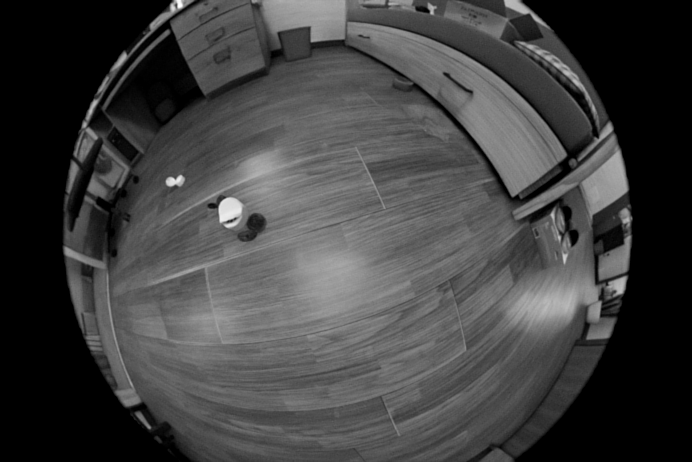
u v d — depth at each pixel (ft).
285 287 0.955
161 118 1.690
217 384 0.634
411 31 1.070
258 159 1.275
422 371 0.770
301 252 1.028
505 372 0.639
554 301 0.800
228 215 0.989
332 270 0.998
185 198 1.157
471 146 1.437
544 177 0.731
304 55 2.293
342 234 1.071
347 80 1.818
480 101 0.997
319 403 0.685
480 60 0.646
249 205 1.128
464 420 0.497
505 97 0.687
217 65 1.269
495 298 0.915
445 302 0.930
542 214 1.051
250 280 0.956
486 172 1.319
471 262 1.017
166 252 0.968
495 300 0.910
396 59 1.750
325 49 2.749
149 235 1.008
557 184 0.525
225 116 1.593
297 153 1.288
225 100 1.810
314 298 0.940
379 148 1.319
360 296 0.950
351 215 1.114
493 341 0.791
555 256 0.763
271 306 0.911
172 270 0.921
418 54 1.308
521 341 0.732
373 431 0.574
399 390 0.724
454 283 0.970
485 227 1.111
